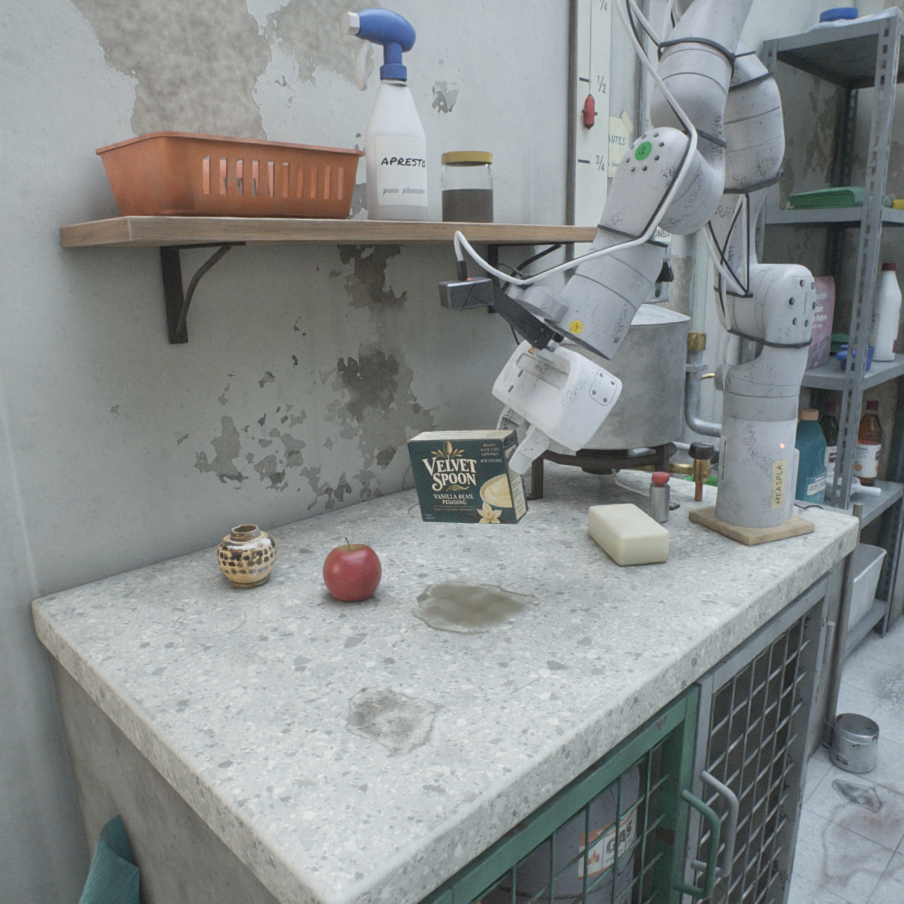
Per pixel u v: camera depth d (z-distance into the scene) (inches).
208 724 23.35
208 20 33.54
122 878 28.99
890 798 66.22
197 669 26.55
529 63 48.64
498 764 21.29
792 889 56.92
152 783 25.83
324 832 18.82
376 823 19.10
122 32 31.08
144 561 35.95
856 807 65.31
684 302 68.05
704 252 69.12
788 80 75.64
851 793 67.07
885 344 80.37
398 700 24.51
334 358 41.81
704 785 32.55
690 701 28.88
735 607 30.53
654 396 40.16
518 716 23.53
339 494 43.72
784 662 37.16
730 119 31.68
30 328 30.65
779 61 73.55
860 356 69.09
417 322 45.69
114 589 33.20
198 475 37.20
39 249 30.37
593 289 26.65
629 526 35.35
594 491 45.83
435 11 42.51
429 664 26.67
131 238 25.72
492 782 20.58
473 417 50.70
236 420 38.17
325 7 37.57
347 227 31.95
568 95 51.91
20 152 29.24
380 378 44.40
